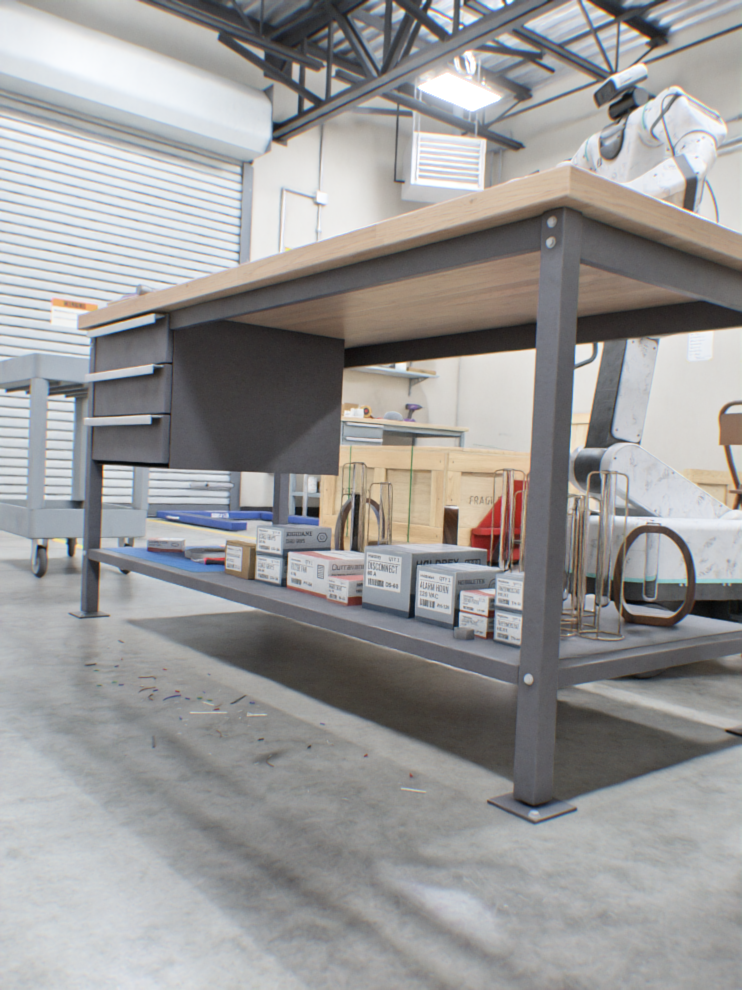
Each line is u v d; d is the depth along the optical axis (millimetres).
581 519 1503
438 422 8882
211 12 7011
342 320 2153
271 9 7034
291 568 1865
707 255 1387
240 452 2274
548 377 1185
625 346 2211
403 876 994
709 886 1004
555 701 1210
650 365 2231
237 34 6339
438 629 1469
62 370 3216
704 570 2068
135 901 910
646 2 6737
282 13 7160
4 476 6190
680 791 1309
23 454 6252
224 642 2245
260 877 975
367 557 1648
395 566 1590
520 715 1213
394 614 1590
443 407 8915
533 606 1198
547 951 850
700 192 1869
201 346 2187
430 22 5681
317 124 7130
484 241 1298
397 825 1136
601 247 1238
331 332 2352
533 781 1193
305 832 1101
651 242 1314
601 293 1705
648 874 1027
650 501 2201
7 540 4612
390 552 1601
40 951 810
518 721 1216
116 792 1204
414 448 4403
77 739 1422
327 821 1138
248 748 1416
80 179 6421
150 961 802
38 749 1365
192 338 2171
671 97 1979
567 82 7977
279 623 2551
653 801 1263
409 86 8311
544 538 1185
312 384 2406
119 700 1662
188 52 6953
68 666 1912
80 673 1856
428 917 905
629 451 2171
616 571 1636
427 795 1246
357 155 8061
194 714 1593
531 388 8251
